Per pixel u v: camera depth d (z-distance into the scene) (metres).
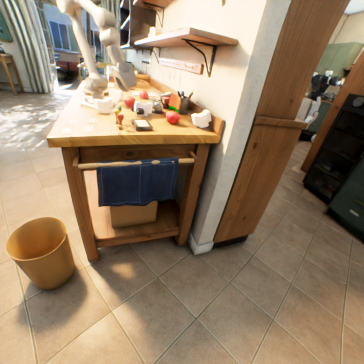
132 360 0.729
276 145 0.938
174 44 1.105
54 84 4.653
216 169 0.929
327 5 0.619
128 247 1.207
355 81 1.927
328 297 1.086
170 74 1.411
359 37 3.799
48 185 1.561
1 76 3.945
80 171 0.747
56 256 0.802
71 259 0.945
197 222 1.179
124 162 0.717
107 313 0.862
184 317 0.905
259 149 0.912
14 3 3.379
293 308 1.005
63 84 5.629
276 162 1.014
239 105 0.735
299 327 0.925
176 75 1.299
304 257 1.333
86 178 1.732
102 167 0.690
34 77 4.076
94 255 1.055
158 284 1.034
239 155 0.888
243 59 0.667
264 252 1.330
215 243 1.264
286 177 2.381
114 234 1.066
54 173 1.716
